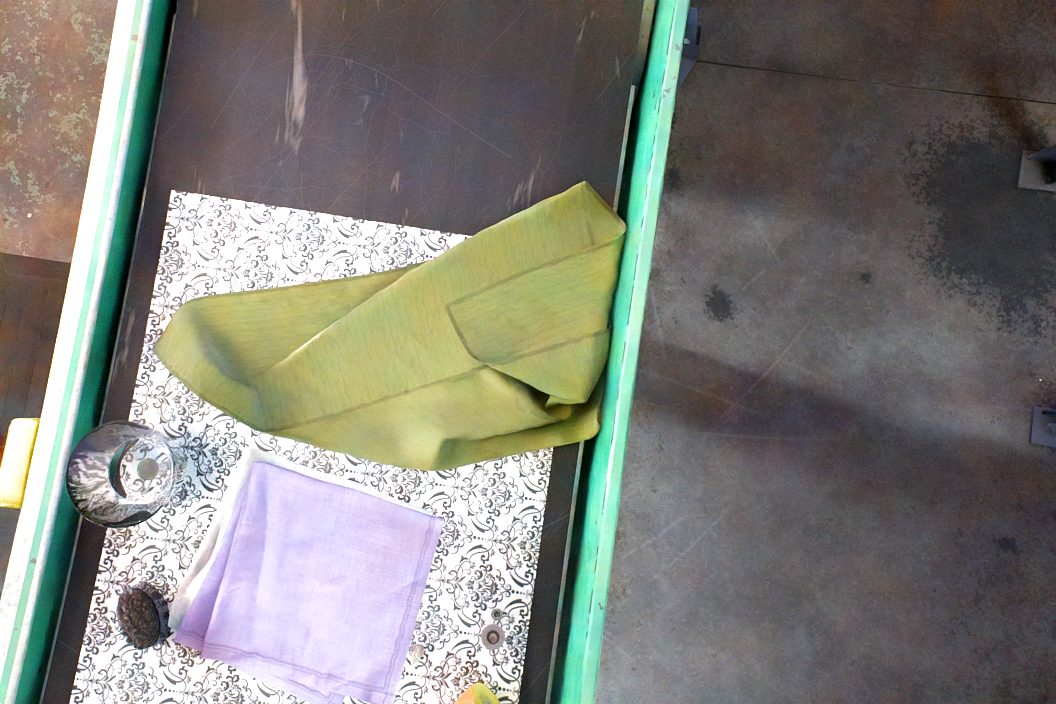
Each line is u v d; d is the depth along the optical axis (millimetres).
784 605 1679
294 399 906
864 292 1727
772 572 1684
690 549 1687
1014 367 1716
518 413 890
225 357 907
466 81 940
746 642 1674
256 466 887
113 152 898
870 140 1751
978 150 1749
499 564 896
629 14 946
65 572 925
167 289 919
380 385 908
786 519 1692
